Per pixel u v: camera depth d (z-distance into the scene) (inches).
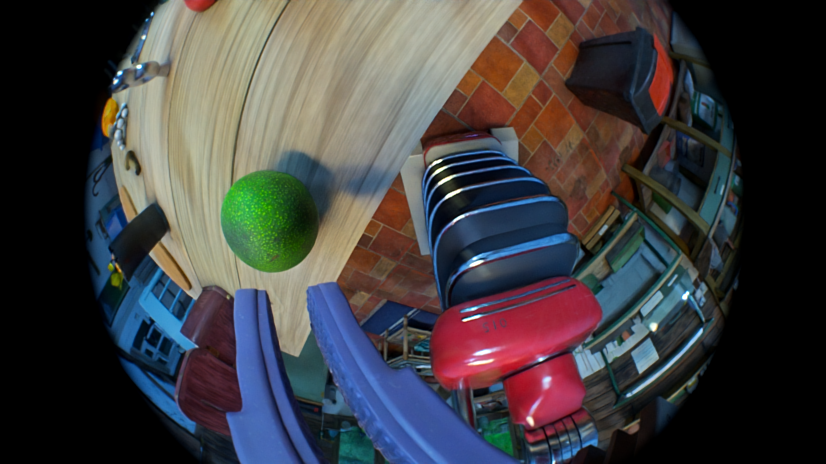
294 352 15.37
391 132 4.89
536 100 28.98
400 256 48.15
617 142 31.67
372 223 42.63
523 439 5.40
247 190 2.92
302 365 52.34
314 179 5.49
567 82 25.41
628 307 31.90
